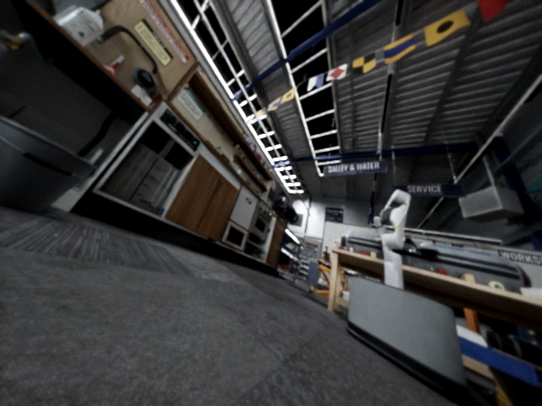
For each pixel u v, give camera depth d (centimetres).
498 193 362.2
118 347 18.9
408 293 67.4
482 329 289.8
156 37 142.5
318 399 25.1
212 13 485.3
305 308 98.0
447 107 441.6
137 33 130.7
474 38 328.8
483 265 101.9
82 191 77.9
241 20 492.8
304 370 31.3
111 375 15.7
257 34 506.7
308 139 758.5
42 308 19.6
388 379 45.4
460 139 494.7
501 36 312.7
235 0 456.2
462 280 96.3
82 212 79.2
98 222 80.3
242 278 104.7
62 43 76.4
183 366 20.3
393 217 103.4
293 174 1095.2
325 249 529.7
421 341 59.3
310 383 28.1
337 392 29.0
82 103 105.7
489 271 99.7
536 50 308.1
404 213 100.8
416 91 443.6
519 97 369.5
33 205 51.6
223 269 106.7
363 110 556.4
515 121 405.6
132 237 80.8
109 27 116.3
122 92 92.6
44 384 12.9
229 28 505.5
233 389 20.2
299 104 628.2
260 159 270.2
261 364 27.4
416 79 425.3
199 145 130.9
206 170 135.4
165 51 149.2
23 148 47.3
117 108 112.0
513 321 105.9
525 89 354.7
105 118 115.3
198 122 181.6
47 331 17.1
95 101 110.8
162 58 147.1
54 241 38.6
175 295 38.6
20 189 48.0
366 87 493.7
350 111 576.9
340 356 46.6
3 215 40.4
